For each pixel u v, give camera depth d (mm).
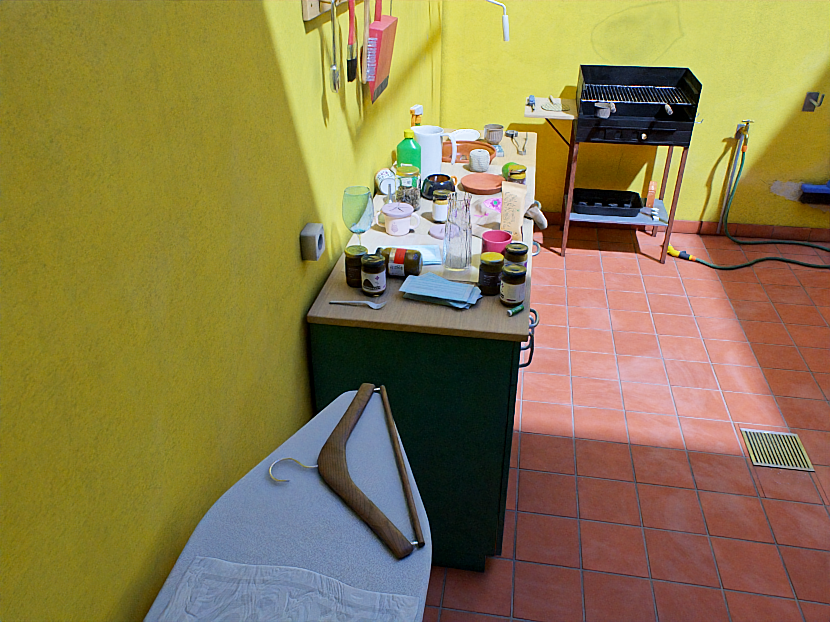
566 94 3938
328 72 1777
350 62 1817
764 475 2456
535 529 2239
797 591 2050
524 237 2103
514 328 1657
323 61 1726
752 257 3938
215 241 1194
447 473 1915
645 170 4080
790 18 3584
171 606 984
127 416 963
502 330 1650
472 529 2007
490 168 2639
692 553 2163
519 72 3919
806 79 3711
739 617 1975
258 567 1041
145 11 926
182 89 1039
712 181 4051
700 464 2500
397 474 1209
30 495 780
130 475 985
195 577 1025
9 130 702
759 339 3209
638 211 3816
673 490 2390
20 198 724
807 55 3655
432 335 1697
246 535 1094
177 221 1056
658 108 3837
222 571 1034
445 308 1737
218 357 1248
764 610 1995
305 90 1606
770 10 3580
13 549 761
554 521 2269
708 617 1973
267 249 1446
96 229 857
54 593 839
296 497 1163
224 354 1273
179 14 1013
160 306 1027
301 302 1711
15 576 768
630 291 3598
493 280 1769
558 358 3070
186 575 1028
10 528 753
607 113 3748
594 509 2314
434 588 2048
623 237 4168
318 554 1062
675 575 2093
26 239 738
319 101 1721
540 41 3822
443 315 1708
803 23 3586
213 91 1141
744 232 4159
